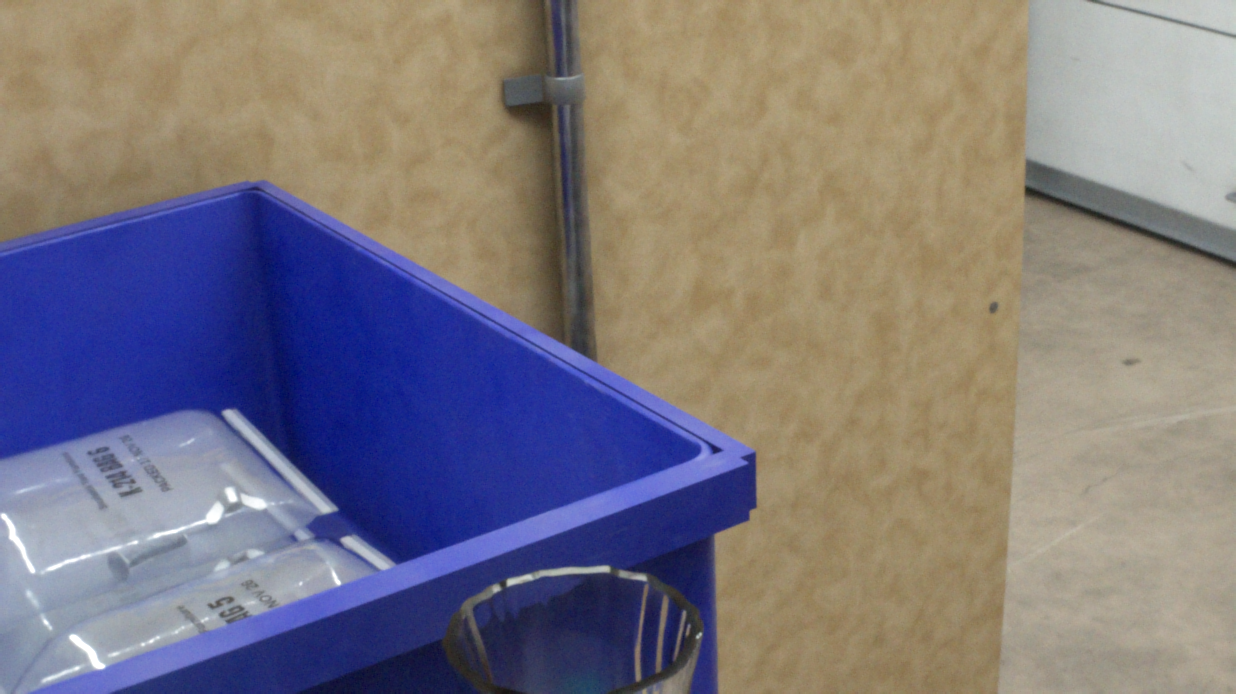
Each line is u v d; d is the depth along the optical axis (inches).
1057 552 102.76
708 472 24.61
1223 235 143.07
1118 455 113.33
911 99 48.59
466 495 32.31
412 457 33.86
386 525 35.82
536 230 43.28
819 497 51.36
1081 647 93.51
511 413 29.99
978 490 55.15
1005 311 53.29
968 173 50.66
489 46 41.01
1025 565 101.68
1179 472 110.67
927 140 49.38
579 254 42.92
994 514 55.95
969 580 56.29
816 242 48.28
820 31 46.13
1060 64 154.19
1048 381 124.09
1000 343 53.61
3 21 34.69
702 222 45.95
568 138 41.77
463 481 32.26
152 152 37.36
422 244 41.68
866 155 48.31
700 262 46.32
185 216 36.48
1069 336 130.99
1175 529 104.19
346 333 34.96
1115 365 125.91
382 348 33.70
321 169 39.66
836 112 47.27
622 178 44.17
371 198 40.58
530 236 43.24
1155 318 133.23
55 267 35.20
